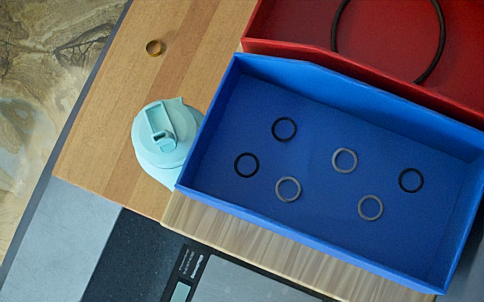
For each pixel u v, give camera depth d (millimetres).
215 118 448
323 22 470
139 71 898
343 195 452
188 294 1713
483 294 324
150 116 646
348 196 452
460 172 450
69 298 1535
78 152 887
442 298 422
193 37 900
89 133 890
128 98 893
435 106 403
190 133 638
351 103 433
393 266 444
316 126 460
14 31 1006
